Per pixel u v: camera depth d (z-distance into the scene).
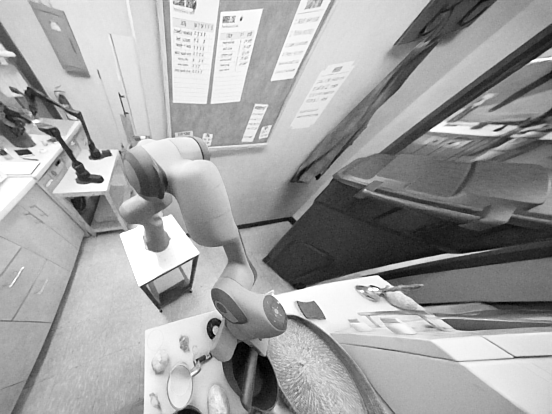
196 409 0.462
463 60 1.150
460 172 0.899
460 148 2.143
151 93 0.805
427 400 0.443
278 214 2.104
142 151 0.257
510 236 0.732
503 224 0.724
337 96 1.066
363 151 1.476
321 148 1.254
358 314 0.615
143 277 0.743
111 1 2.291
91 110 2.969
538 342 0.430
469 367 0.383
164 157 0.267
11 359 1.000
